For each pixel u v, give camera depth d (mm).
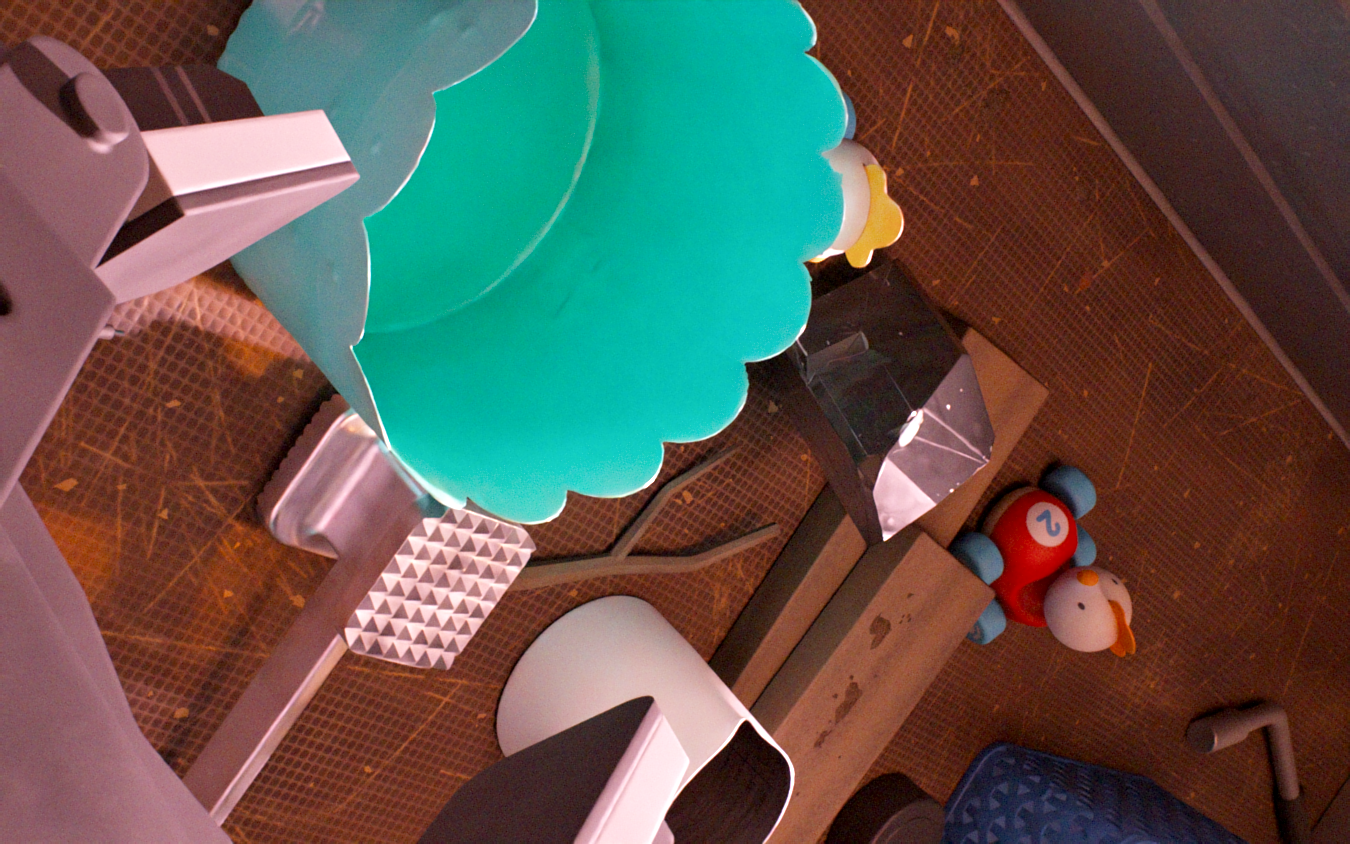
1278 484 1213
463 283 685
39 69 115
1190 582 1194
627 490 609
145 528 645
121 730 94
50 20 542
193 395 633
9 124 109
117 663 663
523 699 794
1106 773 1217
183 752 702
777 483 866
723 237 653
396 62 517
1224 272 1048
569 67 673
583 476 613
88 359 600
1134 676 1202
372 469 662
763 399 831
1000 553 980
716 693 777
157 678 678
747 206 645
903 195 831
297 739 738
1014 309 927
